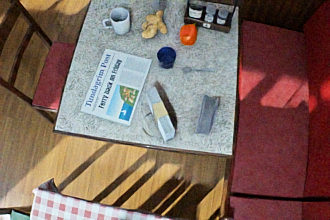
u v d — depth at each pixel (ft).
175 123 3.497
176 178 5.638
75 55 3.763
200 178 5.646
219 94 3.628
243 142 4.381
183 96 3.608
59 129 3.436
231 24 3.972
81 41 3.834
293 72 4.791
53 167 5.629
